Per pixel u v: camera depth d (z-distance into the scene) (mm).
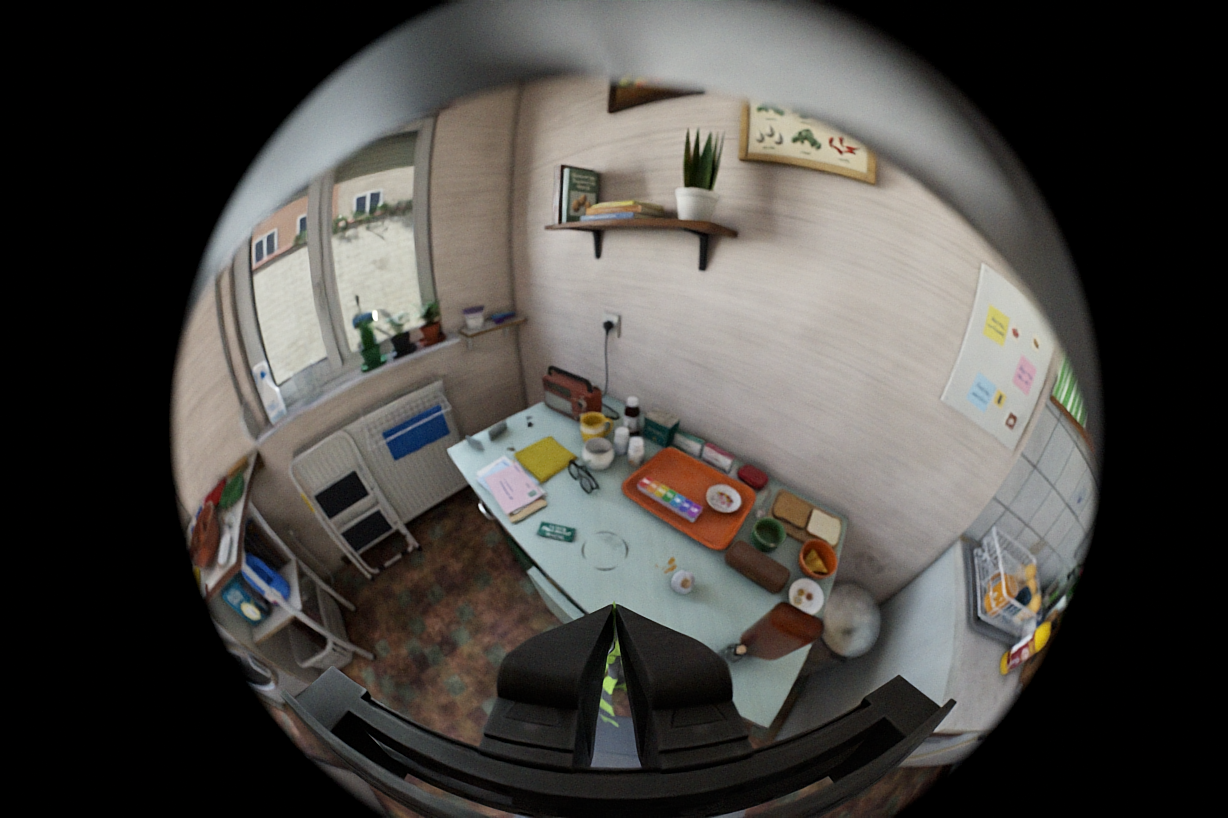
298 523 673
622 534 674
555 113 666
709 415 924
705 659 54
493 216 1045
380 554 1107
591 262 949
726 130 450
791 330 638
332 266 585
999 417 293
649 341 951
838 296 521
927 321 389
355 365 872
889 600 657
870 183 320
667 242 738
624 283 905
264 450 475
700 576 587
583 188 710
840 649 521
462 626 943
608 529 683
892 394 517
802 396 692
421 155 615
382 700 472
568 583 555
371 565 1031
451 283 1066
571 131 688
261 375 391
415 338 1090
